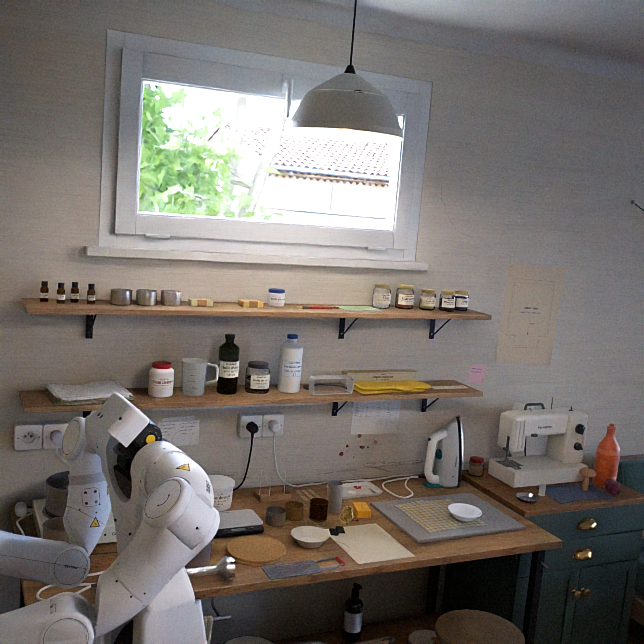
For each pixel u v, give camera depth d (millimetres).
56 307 2364
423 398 2958
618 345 3618
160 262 2675
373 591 3278
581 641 3194
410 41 2923
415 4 2671
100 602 1310
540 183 3280
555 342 3459
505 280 3290
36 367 2565
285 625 3127
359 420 3108
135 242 2630
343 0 2696
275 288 2804
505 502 3036
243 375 2872
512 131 3178
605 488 3188
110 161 2553
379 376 3042
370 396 2859
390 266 3009
